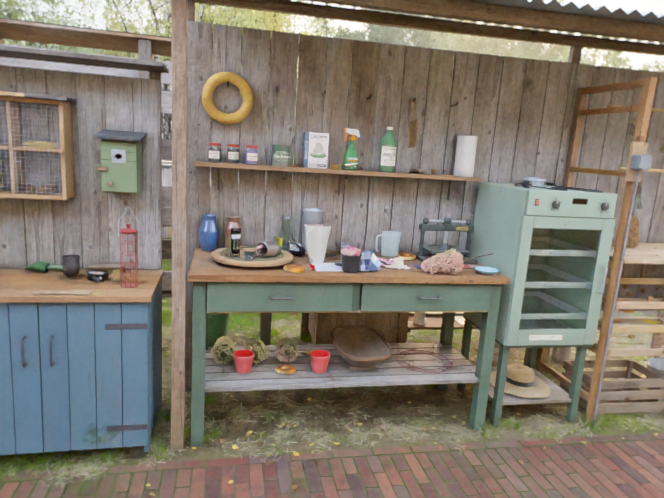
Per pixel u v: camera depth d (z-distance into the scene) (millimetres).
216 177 2853
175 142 2228
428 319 3765
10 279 2362
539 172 3245
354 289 2560
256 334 3989
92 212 2567
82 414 2306
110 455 2434
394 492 2315
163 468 2378
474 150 2986
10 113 2301
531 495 2361
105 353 2271
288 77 2823
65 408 2285
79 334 2233
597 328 3025
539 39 3079
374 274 2557
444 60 2979
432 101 3013
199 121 2776
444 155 3107
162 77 3292
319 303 2515
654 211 3473
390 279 2539
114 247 2622
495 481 2444
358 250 2536
